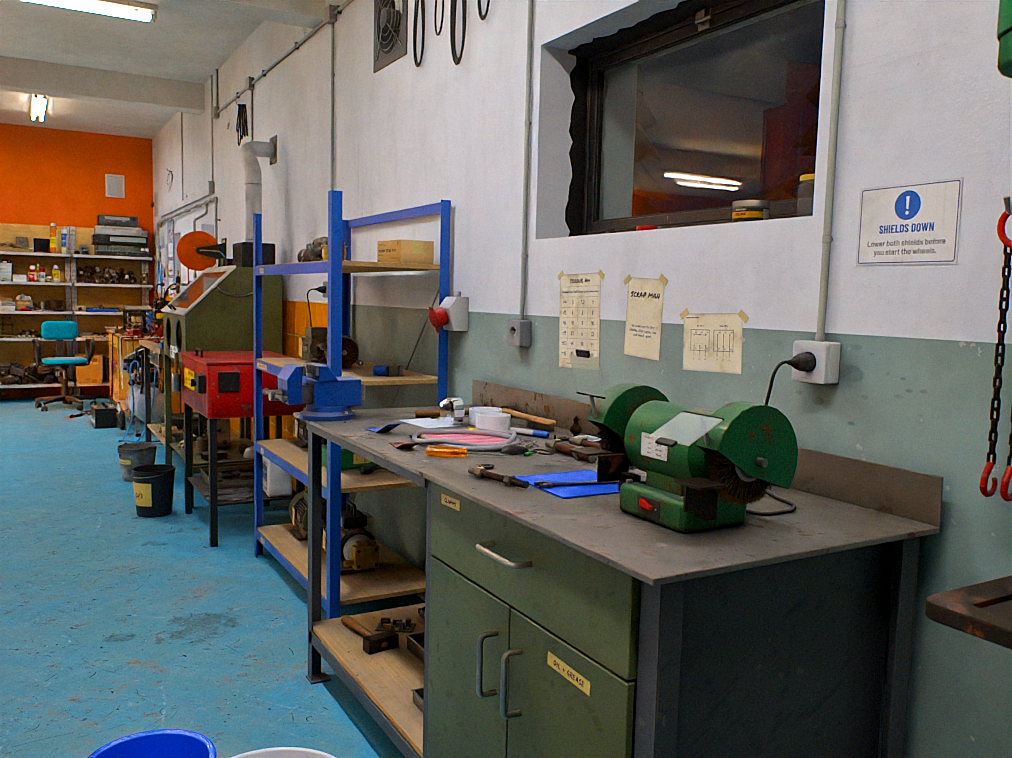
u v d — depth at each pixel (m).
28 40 6.117
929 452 1.568
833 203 1.737
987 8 1.453
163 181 9.380
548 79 2.698
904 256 1.600
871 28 1.649
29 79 6.649
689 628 1.348
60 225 9.659
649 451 1.499
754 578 1.410
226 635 3.157
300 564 3.557
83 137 9.686
